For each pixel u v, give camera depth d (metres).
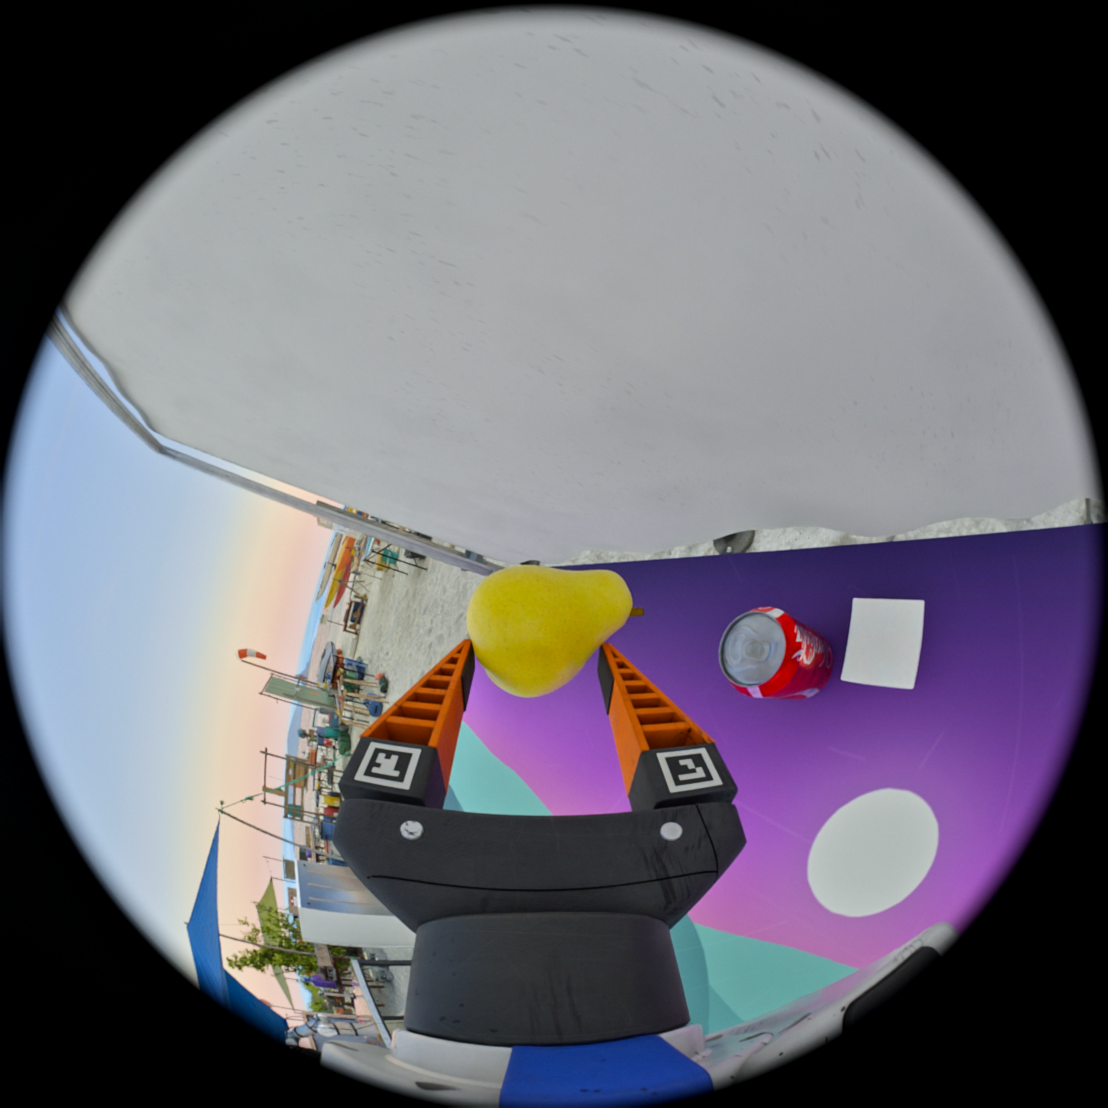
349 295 0.162
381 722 0.116
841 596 0.268
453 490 0.478
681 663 0.397
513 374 0.227
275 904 5.823
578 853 0.069
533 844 0.071
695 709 0.361
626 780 0.123
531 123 0.056
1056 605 0.075
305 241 0.113
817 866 0.182
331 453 0.419
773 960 0.148
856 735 0.214
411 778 0.093
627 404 0.230
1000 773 0.082
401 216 0.106
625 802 0.382
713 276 0.105
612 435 0.275
